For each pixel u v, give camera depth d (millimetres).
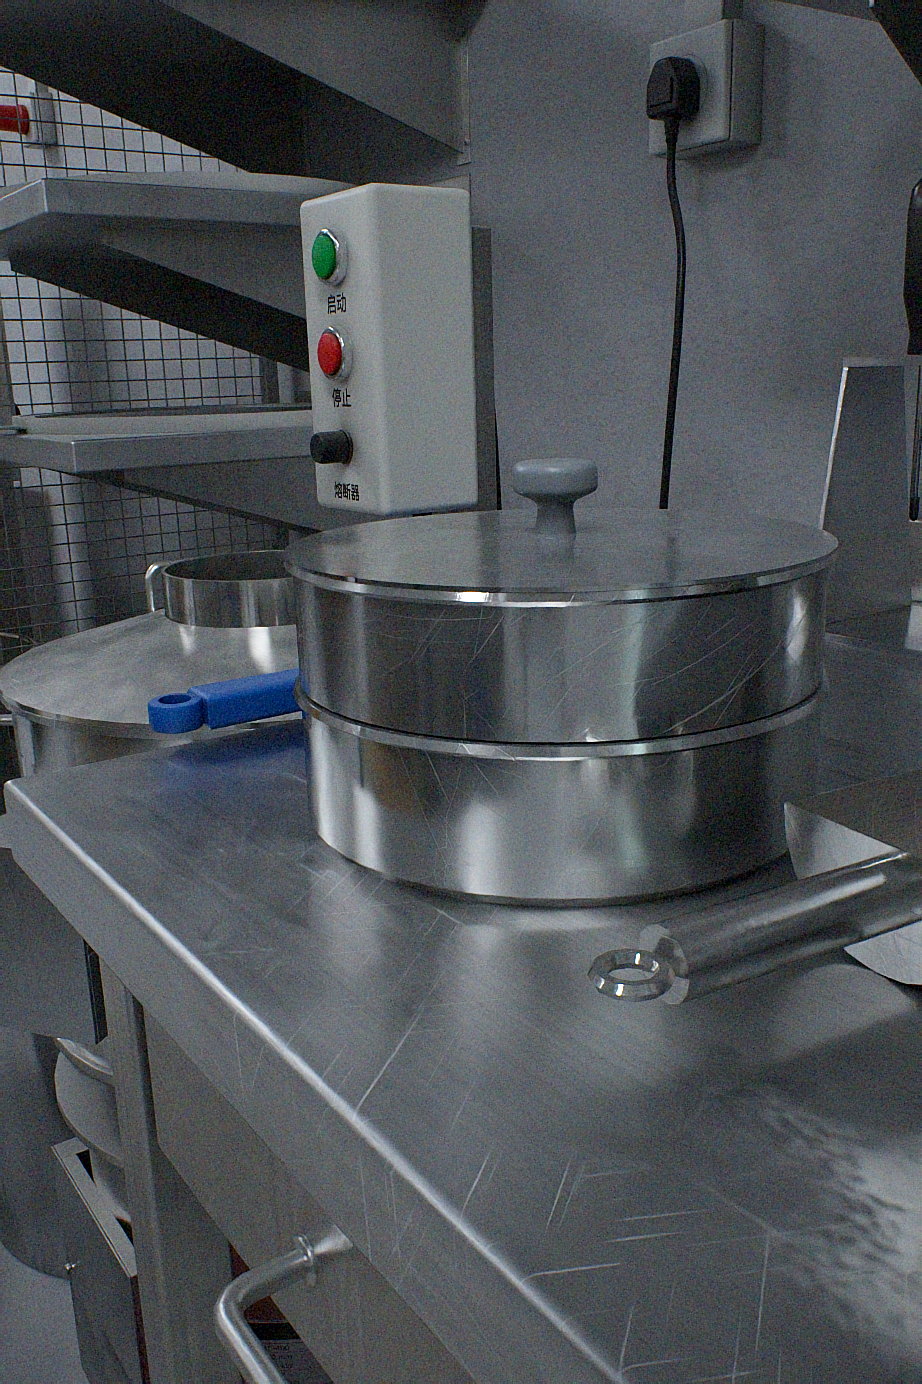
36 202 1038
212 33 1293
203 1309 582
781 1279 232
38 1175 1305
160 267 1454
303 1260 404
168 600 917
